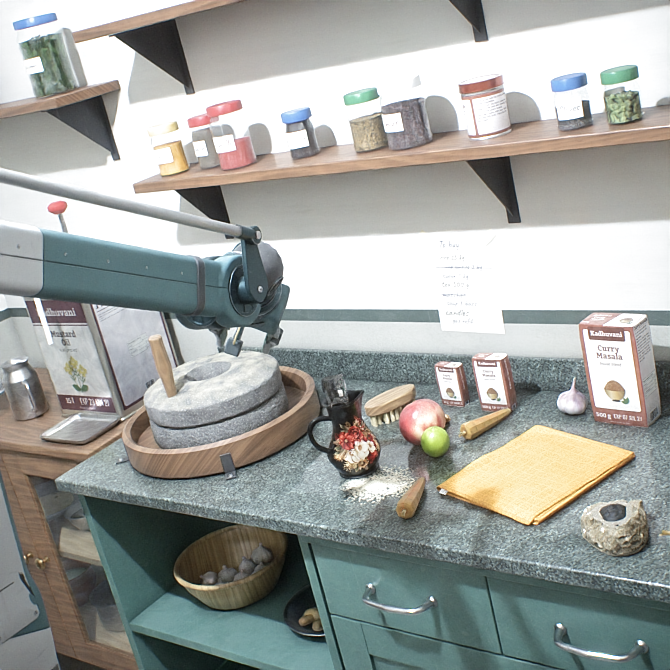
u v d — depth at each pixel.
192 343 2.711
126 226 2.683
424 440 1.905
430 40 1.948
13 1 2.599
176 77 2.325
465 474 1.807
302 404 2.157
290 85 2.186
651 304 1.893
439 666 1.788
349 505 1.832
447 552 1.628
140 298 1.254
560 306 2.008
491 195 2.002
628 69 1.621
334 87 2.121
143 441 2.283
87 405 2.610
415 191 2.103
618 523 1.488
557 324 2.028
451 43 1.925
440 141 1.912
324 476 1.963
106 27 2.142
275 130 2.259
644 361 1.815
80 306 2.468
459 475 1.807
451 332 2.191
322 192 2.249
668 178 1.781
